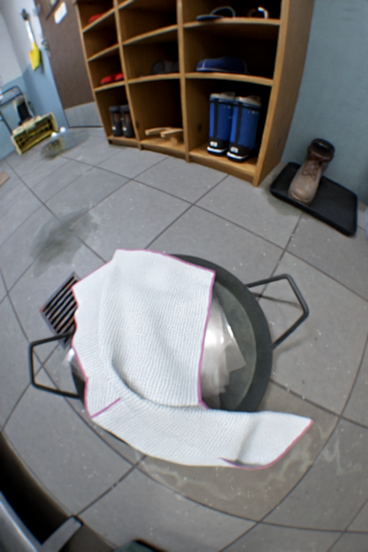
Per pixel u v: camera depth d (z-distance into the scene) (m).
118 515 0.121
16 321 0.338
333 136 0.474
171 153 0.693
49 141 1.156
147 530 0.103
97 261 0.432
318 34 0.175
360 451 0.180
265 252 0.443
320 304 0.370
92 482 0.166
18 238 0.491
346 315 0.353
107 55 0.396
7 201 0.653
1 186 0.798
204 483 0.193
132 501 0.154
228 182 0.595
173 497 0.171
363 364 0.291
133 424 0.205
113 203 0.548
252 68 0.418
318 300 0.375
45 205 0.577
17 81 0.779
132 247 0.452
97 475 0.180
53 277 0.408
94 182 0.628
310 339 0.332
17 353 0.296
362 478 0.129
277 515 0.125
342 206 0.548
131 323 0.287
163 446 0.200
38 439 0.195
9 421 0.194
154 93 0.585
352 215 0.519
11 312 0.349
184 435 0.198
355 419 0.229
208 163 0.636
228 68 0.336
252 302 0.351
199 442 0.197
